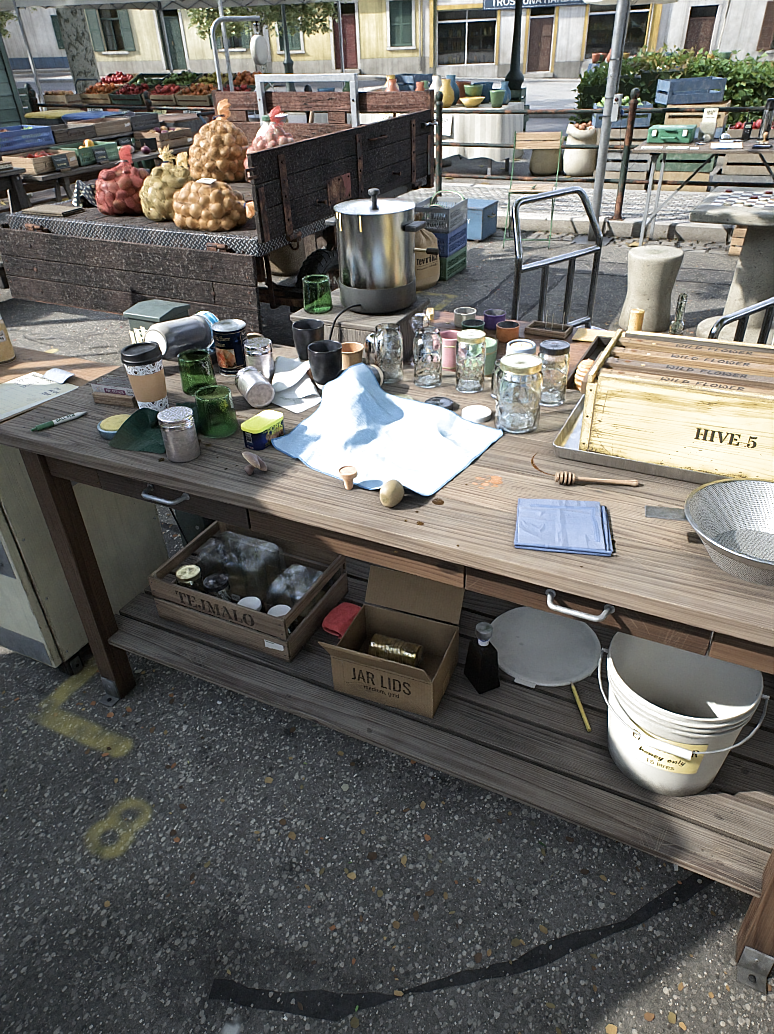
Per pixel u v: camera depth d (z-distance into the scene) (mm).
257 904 1584
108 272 3638
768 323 2737
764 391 1269
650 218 5922
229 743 1943
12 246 3852
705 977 1441
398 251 1947
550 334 2212
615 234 6435
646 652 1625
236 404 1700
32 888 1637
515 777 1569
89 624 1945
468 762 1604
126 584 2280
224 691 2098
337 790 1810
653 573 1123
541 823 1718
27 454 1662
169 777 1862
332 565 1973
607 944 1494
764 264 3937
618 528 1226
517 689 1776
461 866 1637
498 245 6311
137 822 1760
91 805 1804
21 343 4621
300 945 1511
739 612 1043
